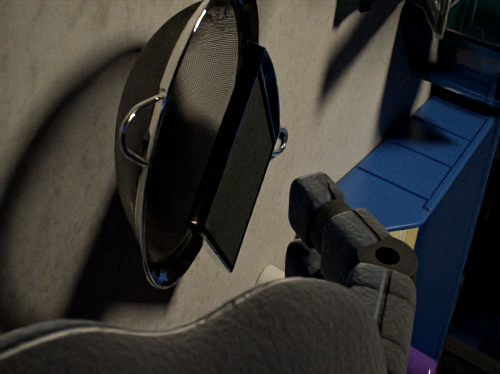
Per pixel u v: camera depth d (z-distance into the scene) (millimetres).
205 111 251
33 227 184
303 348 113
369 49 406
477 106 595
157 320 262
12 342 99
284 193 346
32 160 177
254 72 207
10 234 177
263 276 344
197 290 286
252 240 325
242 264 322
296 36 305
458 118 558
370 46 406
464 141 516
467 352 2470
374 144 476
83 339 101
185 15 182
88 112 192
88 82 188
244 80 207
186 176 251
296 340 113
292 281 121
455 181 670
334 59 357
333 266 183
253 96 213
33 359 96
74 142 190
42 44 169
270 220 339
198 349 108
